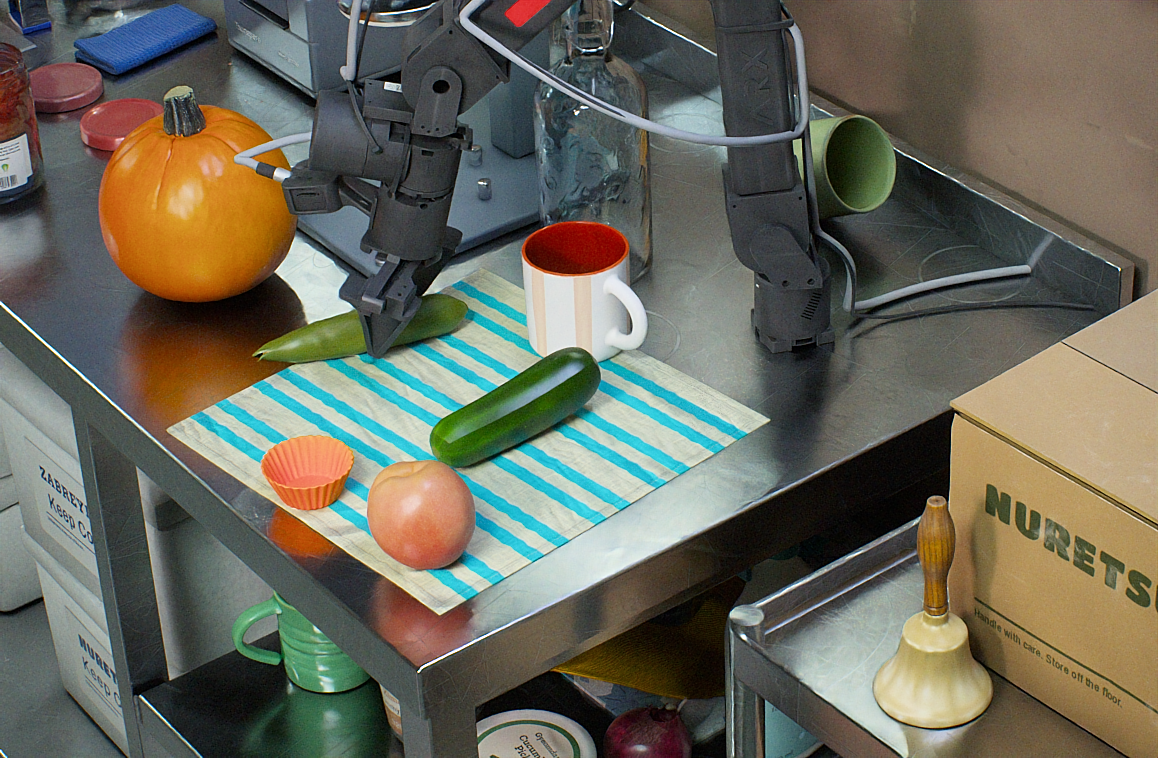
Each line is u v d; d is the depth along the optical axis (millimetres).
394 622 1941
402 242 2164
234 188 2241
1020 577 1861
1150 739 1813
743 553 2064
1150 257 2251
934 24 2371
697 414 2154
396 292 2152
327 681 2413
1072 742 1855
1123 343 1911
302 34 2591
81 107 2632
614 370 2211
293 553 2014
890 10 2413
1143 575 1761
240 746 2363
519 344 2248
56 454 2658
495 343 2250
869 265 2341
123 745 2826
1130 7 2171
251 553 2060
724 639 2264
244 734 2376
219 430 2152
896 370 2201
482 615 1946
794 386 2186
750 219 2164
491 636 1927
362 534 2029
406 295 2152
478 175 2469
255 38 2672
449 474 1964
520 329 2267
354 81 2122
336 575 1990
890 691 1890
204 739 2371
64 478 2662
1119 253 2279
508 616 1944
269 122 2594
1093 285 2260
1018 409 1846
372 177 2131
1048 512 1815
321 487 2035
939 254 2354
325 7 2578
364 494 2073
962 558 1905
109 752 2845
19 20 2790
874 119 2483
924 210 2406
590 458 2107
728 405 2164
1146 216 2238
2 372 2697
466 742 1970
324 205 2175
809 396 2173
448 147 2122
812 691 1877
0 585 3028
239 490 2083
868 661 1937
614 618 2000
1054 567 1829
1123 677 1815
